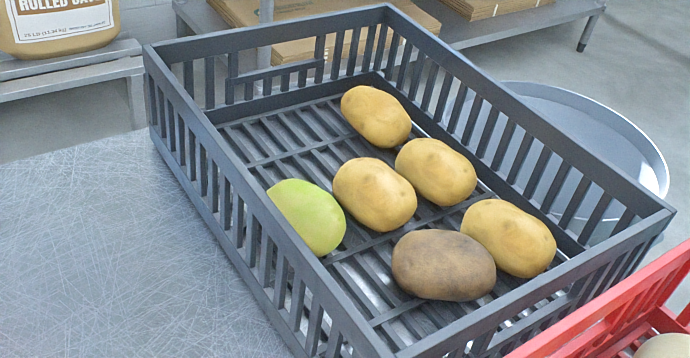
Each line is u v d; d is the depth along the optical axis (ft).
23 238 1.760
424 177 1.990
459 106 2.198
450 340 1.237
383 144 2.193
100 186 1.962
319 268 1.312
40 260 1.710
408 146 2.082
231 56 2.098
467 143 2.226
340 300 1.255
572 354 1.470
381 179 1.867
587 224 1.874
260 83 6.260
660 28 10.997
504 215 1.831
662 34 10.805
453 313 1.758
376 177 1.874
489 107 5.002
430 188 1.979
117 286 1.679
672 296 5.982
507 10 8.533
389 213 1.824
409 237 1.738
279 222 1.400
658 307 1.763
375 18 2.374
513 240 1.775
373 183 1.861
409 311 1.728
